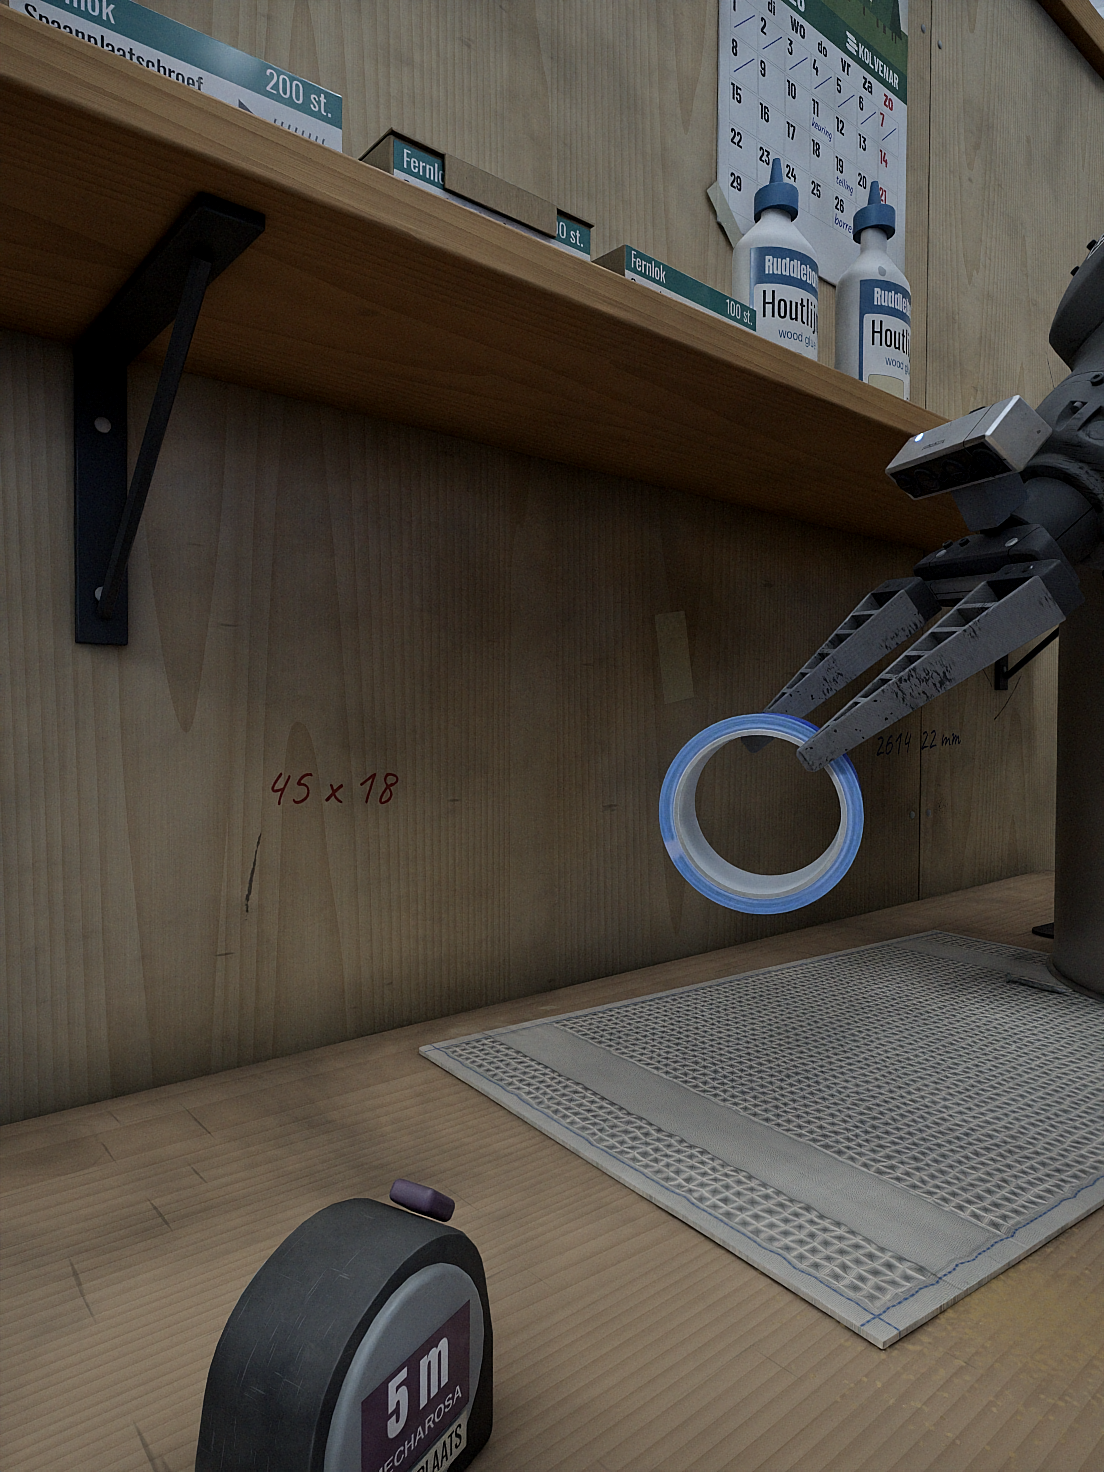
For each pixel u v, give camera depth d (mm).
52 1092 460
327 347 459
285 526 533
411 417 566
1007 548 433
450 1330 223
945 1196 369
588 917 693
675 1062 511
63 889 461
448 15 597
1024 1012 600
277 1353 199
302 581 540
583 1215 359
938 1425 253
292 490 535
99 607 458
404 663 586
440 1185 381
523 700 649
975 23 1055
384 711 577
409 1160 402
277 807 533
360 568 564
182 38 353
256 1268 323
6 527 442
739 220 786
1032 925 868
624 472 690
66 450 458
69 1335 288
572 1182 384
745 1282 317
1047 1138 421
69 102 277
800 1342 286
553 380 502
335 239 354
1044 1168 392
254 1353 201
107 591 450
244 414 516
